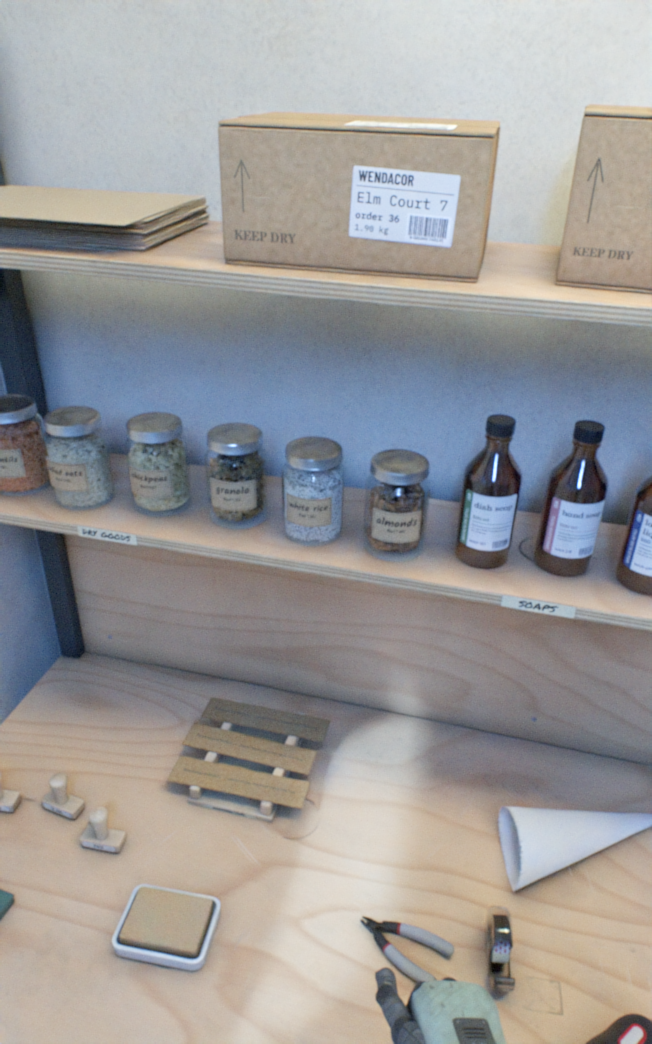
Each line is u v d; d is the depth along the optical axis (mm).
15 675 1443
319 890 1083
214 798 1200
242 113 983
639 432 1059
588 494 890
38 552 1455
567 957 1010
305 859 1124
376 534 956
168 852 1129
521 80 890
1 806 1171
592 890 1094
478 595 927
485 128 719
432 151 694
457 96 914
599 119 665
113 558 1365
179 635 1420
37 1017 930
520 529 1049
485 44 881
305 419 1175
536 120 906
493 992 969
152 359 1190
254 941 1018
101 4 960
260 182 739
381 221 732
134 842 1142
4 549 1353
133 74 991
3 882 1081
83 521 1037
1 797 1179
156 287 1129
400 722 1360
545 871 1080
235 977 977
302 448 966
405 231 732
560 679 1253
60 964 985
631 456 1079
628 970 997
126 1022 927
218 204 1047
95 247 832
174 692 1411
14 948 1001
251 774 1210
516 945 1022
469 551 954
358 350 1100
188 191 1049
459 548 968
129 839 1146
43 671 1535
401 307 1054
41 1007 940
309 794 1223
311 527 985
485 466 902
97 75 1003
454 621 1249
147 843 1141
